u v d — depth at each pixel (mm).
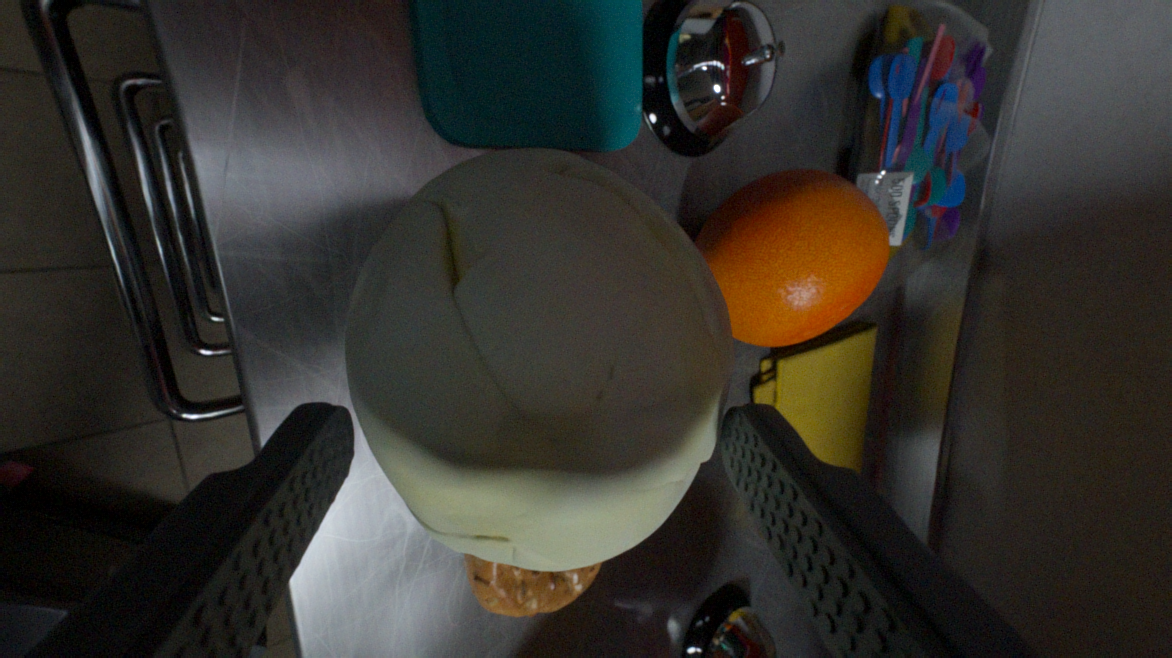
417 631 238
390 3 182
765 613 434
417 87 192
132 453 921
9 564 700
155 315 243
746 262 230
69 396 861
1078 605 428
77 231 829
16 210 792
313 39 171
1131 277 369
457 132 196
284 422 104
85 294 848
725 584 389
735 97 238
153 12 150
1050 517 429
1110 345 383
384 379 93
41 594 681
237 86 162
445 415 89
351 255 190
